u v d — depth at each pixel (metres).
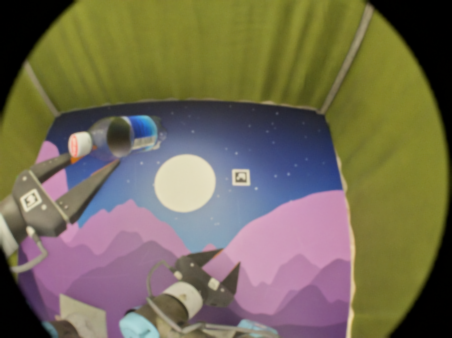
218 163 0.714
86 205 0.225
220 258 0.586
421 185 0.303
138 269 0.559
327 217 0.643
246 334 0.326
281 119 0.808
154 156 0.719
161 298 0.267
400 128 0.382
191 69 0.703
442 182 0.229
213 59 0.661
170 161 0.712
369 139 0.529
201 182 0.684
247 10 0.466
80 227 0.597
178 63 0.662
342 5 0.373
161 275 0.556
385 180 0.458
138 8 0.436
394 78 0.360
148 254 0.581
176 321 0.228
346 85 0.632
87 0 0.343
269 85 0.761
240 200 0.662
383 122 0.449
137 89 0.779
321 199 0.670
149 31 0.527
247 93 0.809
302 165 0.722
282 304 0.527
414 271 0.276
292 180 0.696
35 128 0.669
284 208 0.655
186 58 0.656
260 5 0.447
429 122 0.255
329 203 0.664
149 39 0.558
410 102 0.317
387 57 0.356
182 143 0.744
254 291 0.546
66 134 0.763
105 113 0.808
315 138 0.777
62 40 0.458
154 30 0.531
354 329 0.441
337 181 0.701
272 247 0.602
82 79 0.667
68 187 0.656
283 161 0.726
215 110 0.814
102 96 0.794
